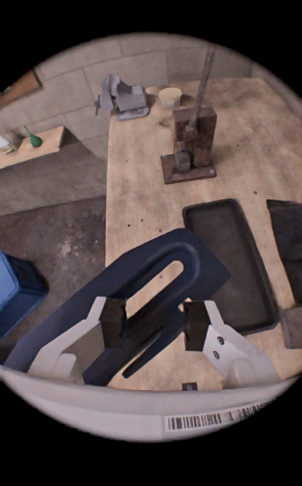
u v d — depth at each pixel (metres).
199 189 0.492
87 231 1.551
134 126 0.644
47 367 0.050
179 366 0.336
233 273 0.389
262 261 0.392
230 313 0.359
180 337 0.358
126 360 0.082
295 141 0.517
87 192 1.606
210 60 0.243
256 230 0.423
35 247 1.567
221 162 0.519
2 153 1.010
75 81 0.787
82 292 0.098
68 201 1.700
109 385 0.337
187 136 0.378
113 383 0.338
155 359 0.347
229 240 0.420
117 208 0.506
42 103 0.859
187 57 0.725
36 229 1.646
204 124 0.379
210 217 0.451
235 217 0.435
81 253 1.475
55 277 1.423
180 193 0.496
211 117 0.364
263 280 0.358
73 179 1.437
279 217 0.406
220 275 0.097
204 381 0.318
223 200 0.445
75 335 0.064
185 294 0.096
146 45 0.666
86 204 1.671
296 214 0.390
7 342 1.257
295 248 0.385
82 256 1.463
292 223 0.394
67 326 0.095
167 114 0.647
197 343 0.075
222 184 0.488
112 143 0.621
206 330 0.072
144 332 0.093
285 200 0.442
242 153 0.523
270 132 0.545
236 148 0.534
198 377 0.323
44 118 0.942
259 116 0.583
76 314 0.096
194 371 0.328
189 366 0.333
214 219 0.447
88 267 1.417
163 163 0.530
